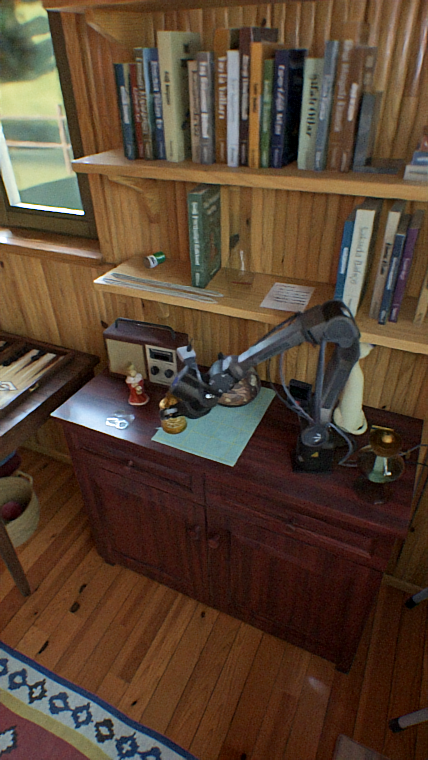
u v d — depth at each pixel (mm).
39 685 1468
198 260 1135
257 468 1146
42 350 1725
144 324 1369
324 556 1162
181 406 1098
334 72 814
